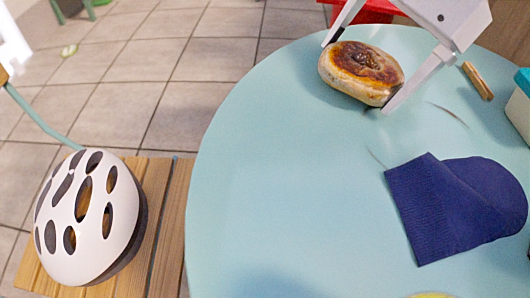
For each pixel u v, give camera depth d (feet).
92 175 1.290
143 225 1.503
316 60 1.072
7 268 2.569
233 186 0.735
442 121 0.892
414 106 0.931
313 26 5.763
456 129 0.871
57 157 3.602
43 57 5.282
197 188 0.729
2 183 3.284
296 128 0.856
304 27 5.720
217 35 5.474
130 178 1.520
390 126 0.869
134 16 6.181
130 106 4.226
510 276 0.568
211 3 6.454
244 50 5.132
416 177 0.714
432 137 0.846
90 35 5.727
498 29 2.351
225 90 4.439
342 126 0.864
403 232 0.657
